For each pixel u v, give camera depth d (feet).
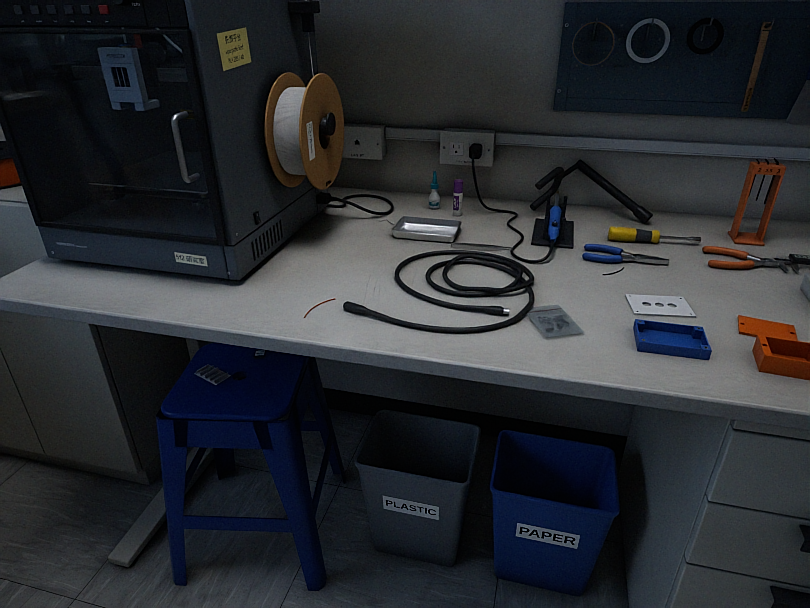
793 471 2.396
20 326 4.298
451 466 4.416
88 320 2.880
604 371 2.364
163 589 4.111
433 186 4.101
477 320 2.742
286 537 4.500
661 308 2.816
